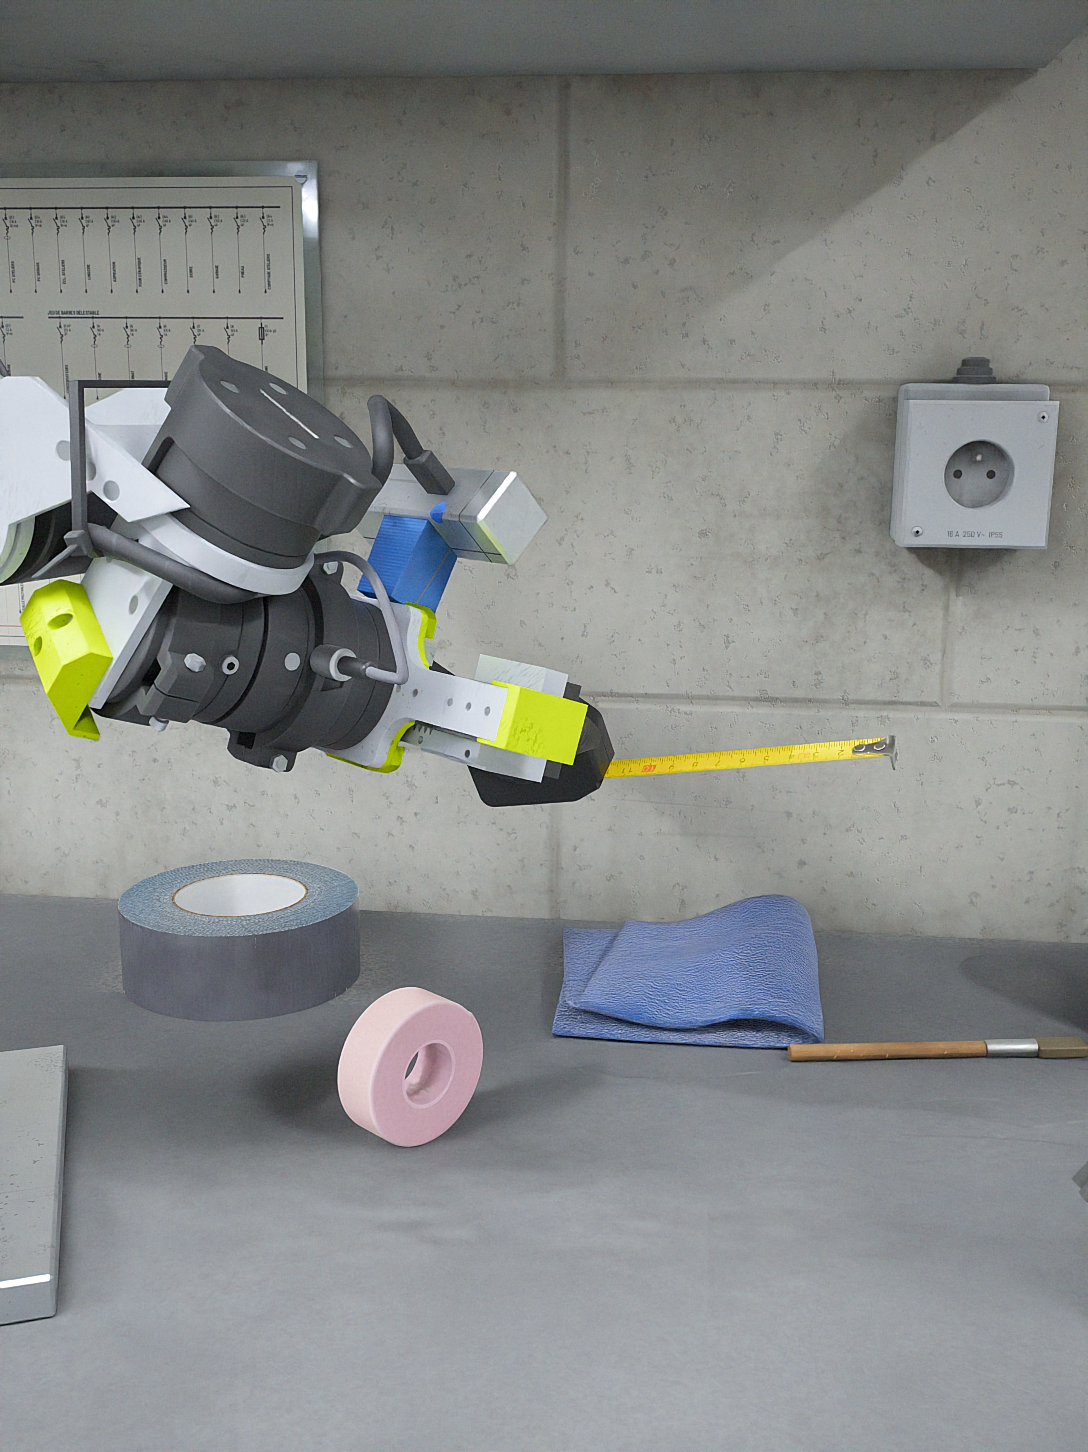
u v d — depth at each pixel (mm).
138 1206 605
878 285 858
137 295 899
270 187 876
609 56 803
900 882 935
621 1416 481
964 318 857
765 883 945
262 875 884
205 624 449
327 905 830
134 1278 555
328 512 436
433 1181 627
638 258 869
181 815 978
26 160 895
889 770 920
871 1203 613
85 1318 530
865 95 836
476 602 925
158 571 428
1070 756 906
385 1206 607
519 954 893
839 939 924
